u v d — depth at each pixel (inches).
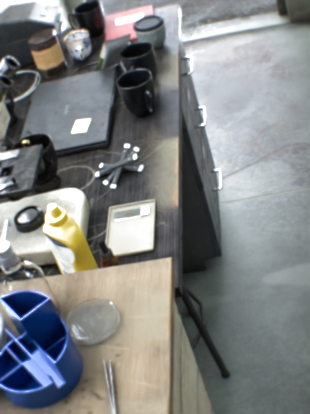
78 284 51.15
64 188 66.55
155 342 45.61
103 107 73.33
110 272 51.26
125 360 45.11
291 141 111.78
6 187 55.89
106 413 42.41
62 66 82.64
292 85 123.02
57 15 85.02
